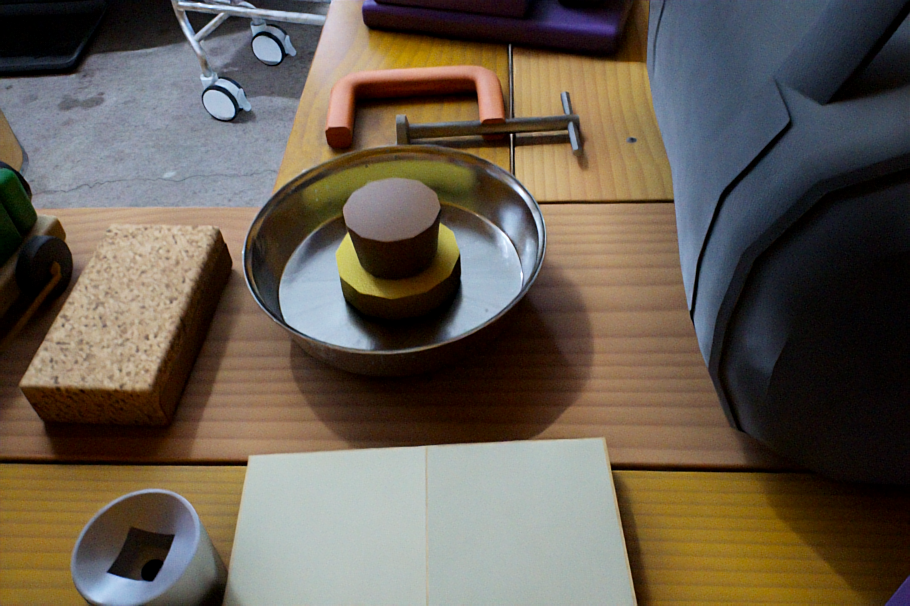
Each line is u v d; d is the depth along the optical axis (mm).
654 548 315
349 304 400
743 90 300
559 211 461
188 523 283
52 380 352
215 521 332
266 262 403
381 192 386
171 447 360
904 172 237
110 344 366
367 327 388
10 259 412
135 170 2046
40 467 355
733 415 328
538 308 408
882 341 261
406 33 614
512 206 419
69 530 333
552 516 306
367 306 386
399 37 611
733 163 286
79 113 2247
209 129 2161
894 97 250
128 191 1986
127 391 348
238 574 296
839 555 309
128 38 2541
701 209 310
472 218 442
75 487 347
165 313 378
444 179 445
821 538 315
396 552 299
